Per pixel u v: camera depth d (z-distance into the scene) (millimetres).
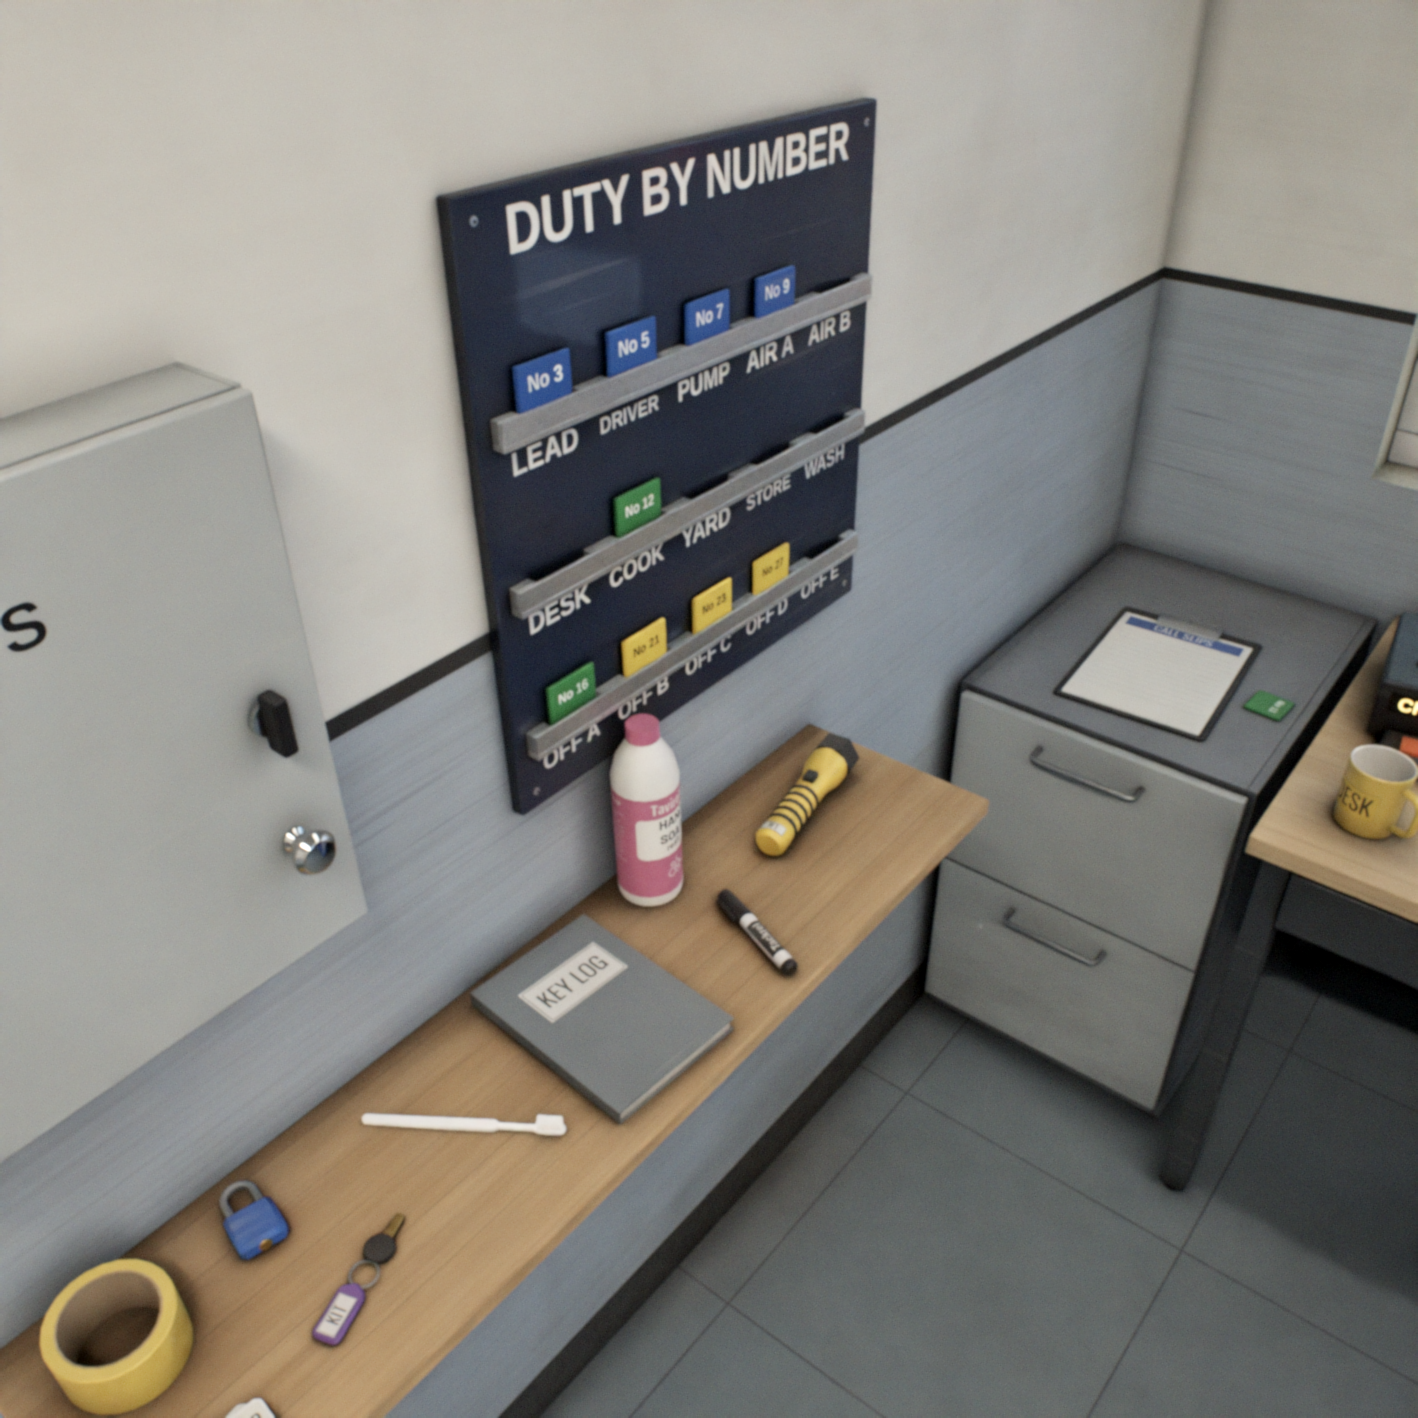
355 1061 1142
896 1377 1745
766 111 1127
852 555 1511
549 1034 1166
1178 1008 1909
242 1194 1043
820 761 1463
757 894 1343
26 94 650
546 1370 1672
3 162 653
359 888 947
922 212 1395
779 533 1366
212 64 723
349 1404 894
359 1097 1127
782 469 1301
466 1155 1074
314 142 793
